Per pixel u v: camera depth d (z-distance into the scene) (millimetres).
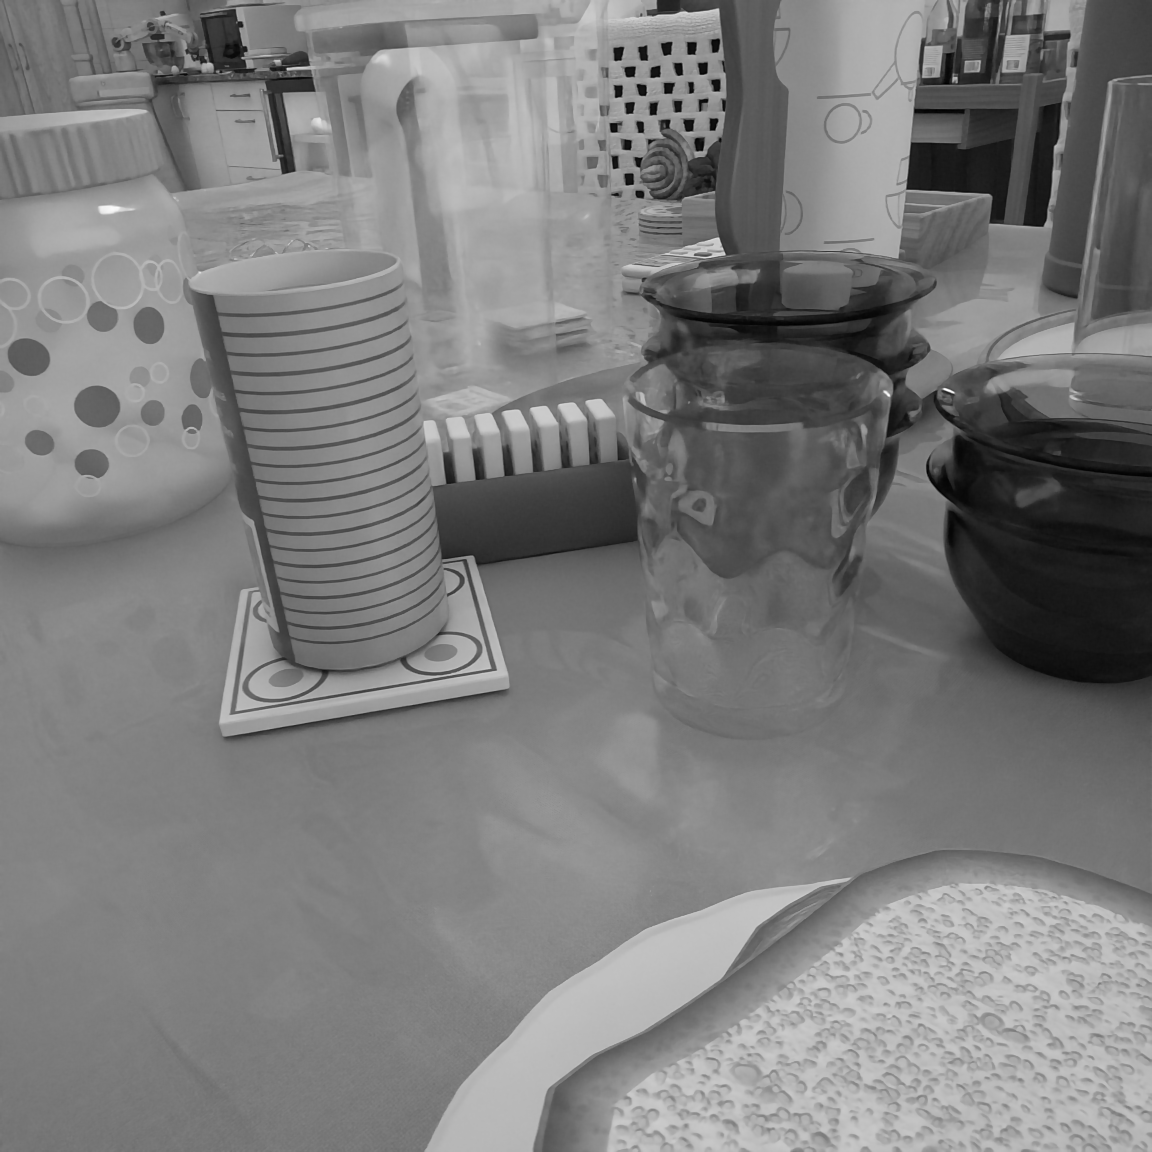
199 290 281
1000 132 2377
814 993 142
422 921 245
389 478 308
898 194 689
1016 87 2153
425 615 336
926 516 425
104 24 6735
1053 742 290
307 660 330
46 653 370
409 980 230
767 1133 124
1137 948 148
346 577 313
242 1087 208
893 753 290
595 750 300
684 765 291
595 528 413
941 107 2278
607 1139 123
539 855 262
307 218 1318
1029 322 559
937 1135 123
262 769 302
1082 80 680
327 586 314
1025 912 154
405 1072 209
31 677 356
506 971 230
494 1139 176
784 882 249
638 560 406
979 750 289
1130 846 252
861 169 669
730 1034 136
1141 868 246
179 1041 219
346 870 262
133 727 325
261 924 247
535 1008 197
